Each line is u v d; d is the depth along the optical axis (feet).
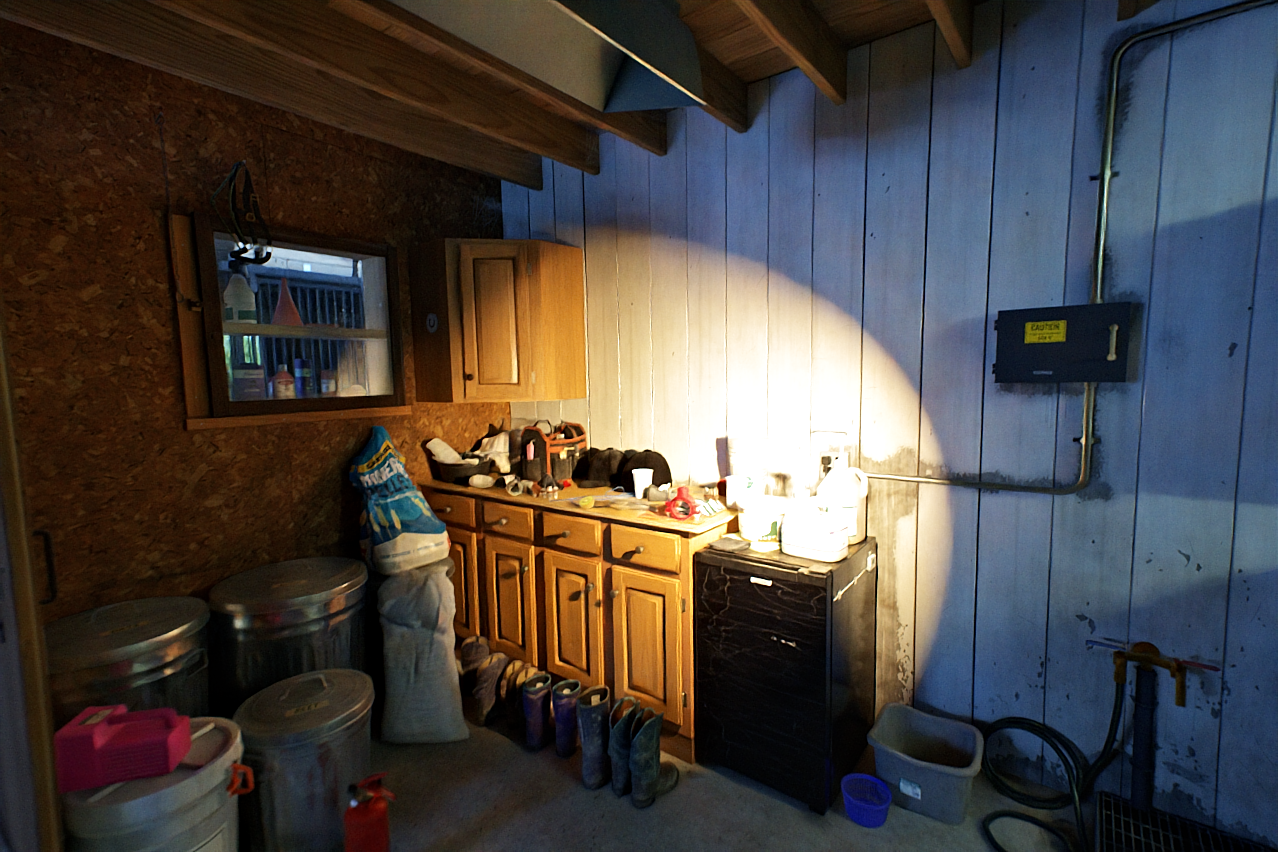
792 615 6.202
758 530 6.893
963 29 6.071
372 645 8.443
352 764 6.023
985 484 6.687
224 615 6.886
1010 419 6.574
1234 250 5.457
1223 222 5.483
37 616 4.130
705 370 8.824
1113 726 5.914
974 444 6.799
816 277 7.709
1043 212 6.244
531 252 9.257
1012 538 6.666
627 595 7.464
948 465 6.979
